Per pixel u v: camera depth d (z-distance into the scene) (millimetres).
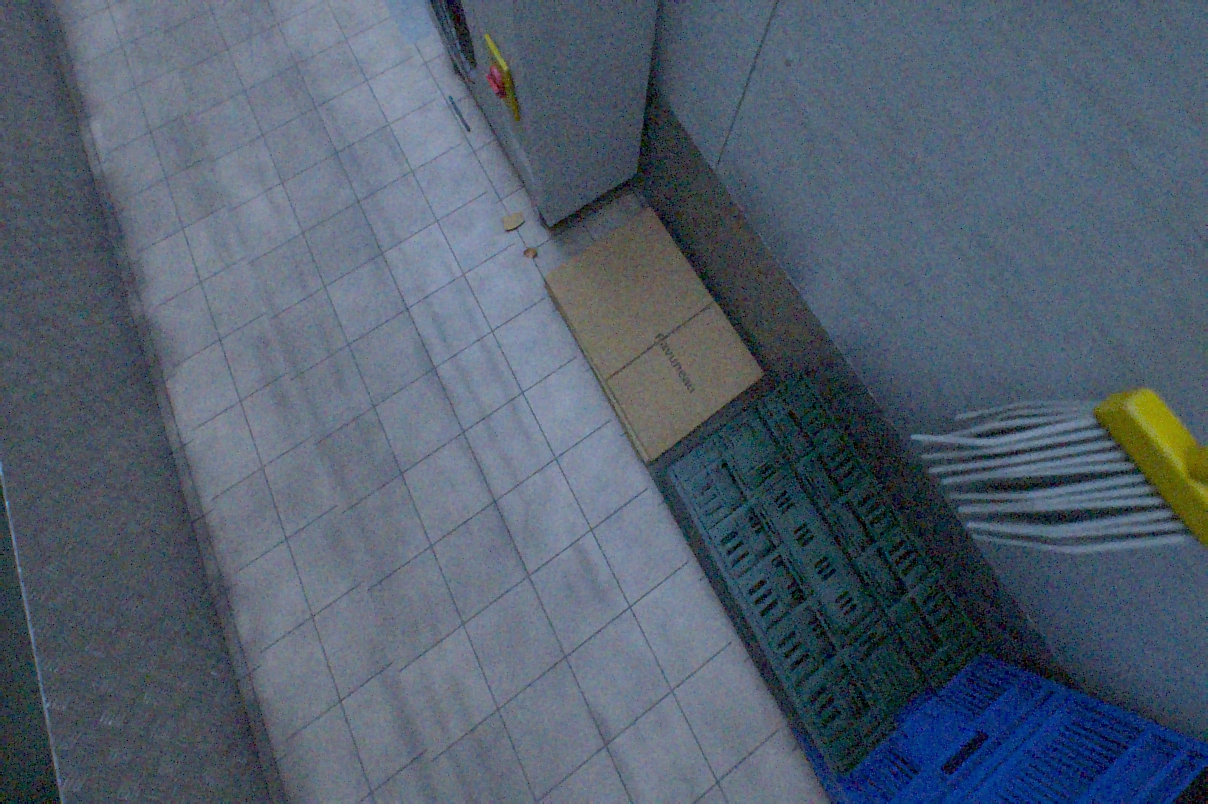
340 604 910
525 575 921
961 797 558
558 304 1030
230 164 1178
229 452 989
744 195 763
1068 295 401
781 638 702
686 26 697
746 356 980
